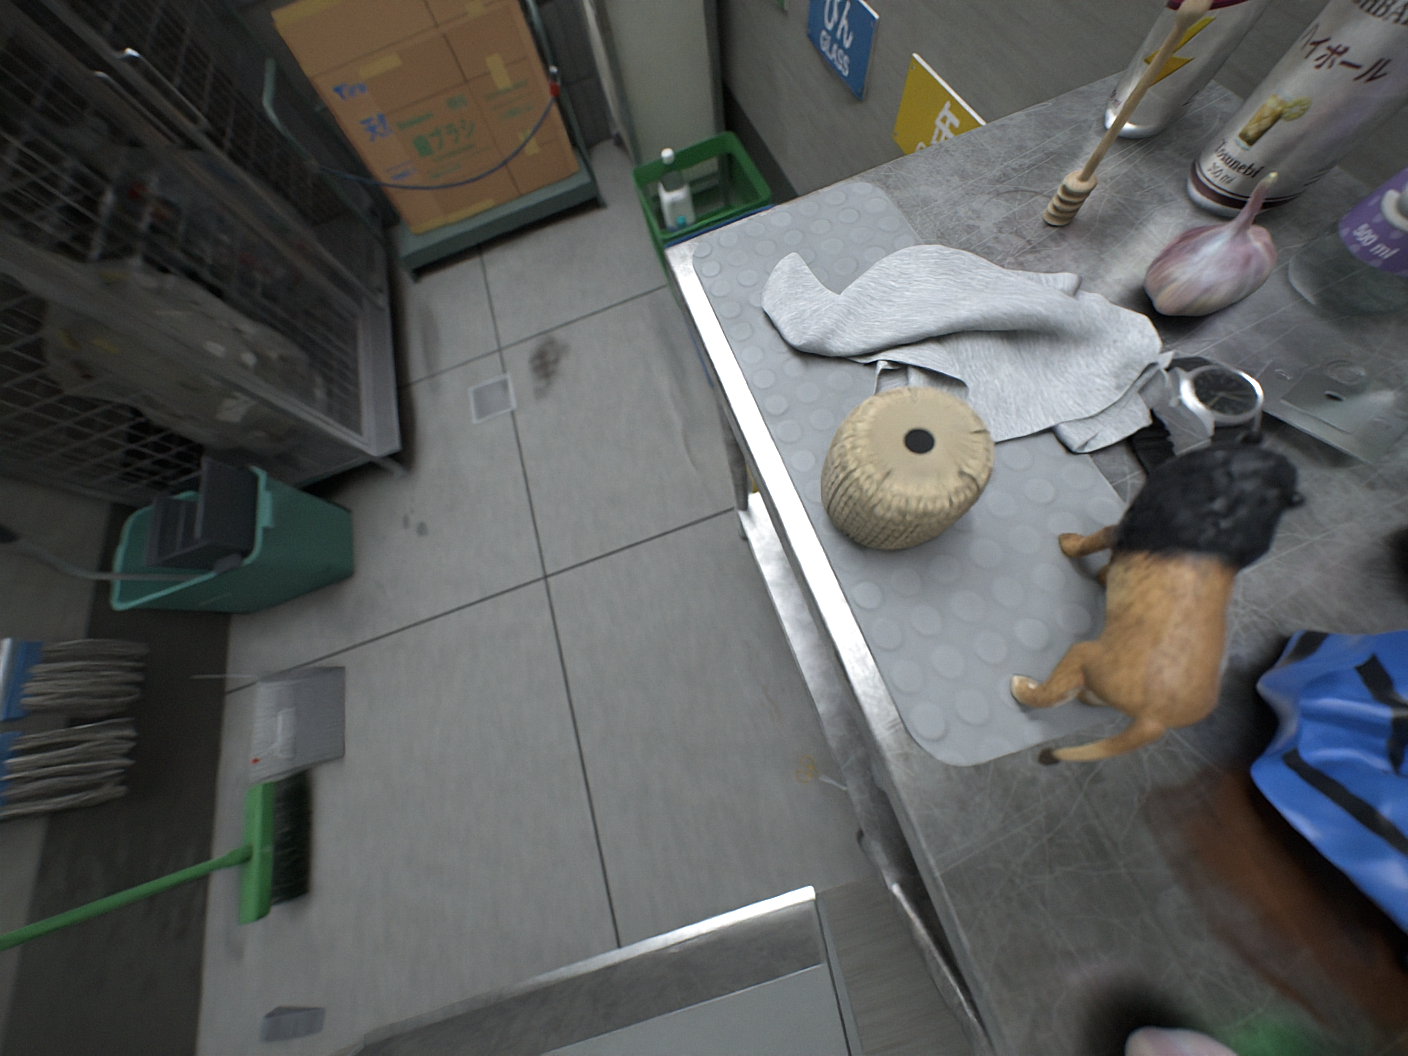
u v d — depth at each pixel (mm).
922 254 282
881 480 187
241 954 964
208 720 1127
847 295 288
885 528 202
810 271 320
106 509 1081
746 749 941
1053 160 327
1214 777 197
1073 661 180
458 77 1340
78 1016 797
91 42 807
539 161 1529
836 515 228
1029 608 227
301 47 1233
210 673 1166
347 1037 883
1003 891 195
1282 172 257
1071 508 240
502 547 1196
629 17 1039
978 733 213
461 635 1130
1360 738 180
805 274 317
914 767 216
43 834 829
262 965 950
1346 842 162
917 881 648
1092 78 409
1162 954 181
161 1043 875
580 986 810
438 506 1274
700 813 916
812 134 914
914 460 188
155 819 976
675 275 349
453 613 1154
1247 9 254
